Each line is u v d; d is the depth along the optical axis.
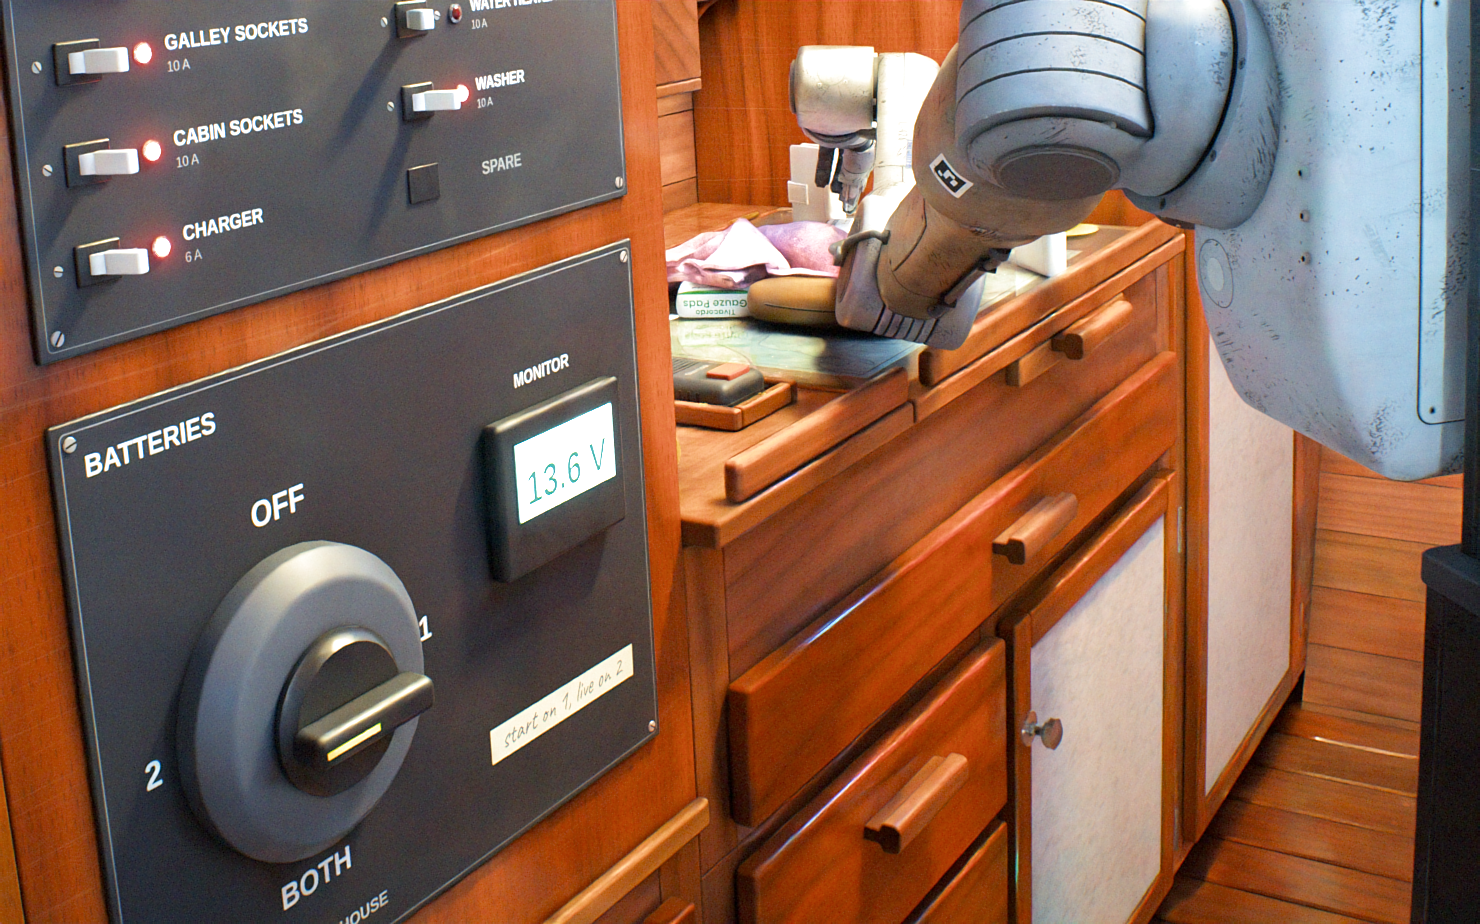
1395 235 0.786
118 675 0.698
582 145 0.950
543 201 0.923
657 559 1.030
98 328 0.686
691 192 2.188
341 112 0.796
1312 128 0.793
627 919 1.018
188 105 0.721
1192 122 0.828
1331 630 2.454
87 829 0.690
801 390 1.307
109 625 0.694
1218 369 1.955
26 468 0.663
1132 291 1.736
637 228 1.002
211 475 0.737
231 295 0.744
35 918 0.669
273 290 0.764
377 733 0.748
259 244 0.756
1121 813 1.736
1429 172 0.783
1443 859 0.784
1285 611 2.284
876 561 1.274
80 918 0.687
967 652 1.422
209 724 0.718
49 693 0.674
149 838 0.713
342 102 0.796
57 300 0.669
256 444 0.758
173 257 0.717
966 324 1.211
